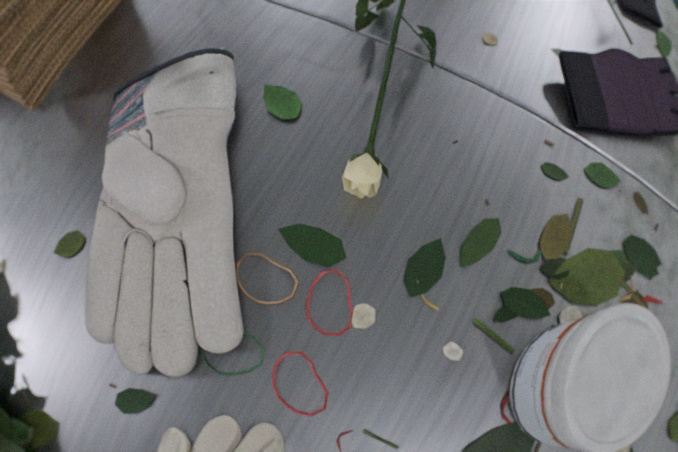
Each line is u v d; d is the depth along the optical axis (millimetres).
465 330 326
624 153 377
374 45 415
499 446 292
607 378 218
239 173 370
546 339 280
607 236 348
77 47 427
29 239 352
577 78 379
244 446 292
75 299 334
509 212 357
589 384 218
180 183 318
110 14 448
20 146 389
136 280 313
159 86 349
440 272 339
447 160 373
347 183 358
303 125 385
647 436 281
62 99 406
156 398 308
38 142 389
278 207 360
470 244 347
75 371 312
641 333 226
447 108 390
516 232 351
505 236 350
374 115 361
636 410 208
